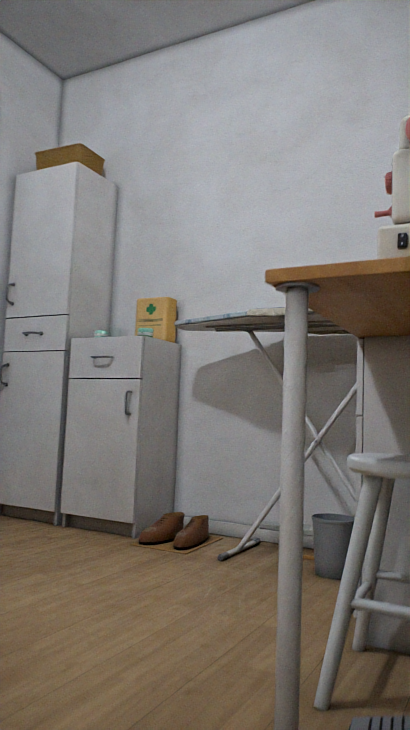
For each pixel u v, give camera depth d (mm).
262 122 2628
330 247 2412
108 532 2458
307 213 2477
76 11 2698
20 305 2783
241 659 1223
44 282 2723
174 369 2649
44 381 2658
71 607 1505
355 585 1057
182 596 1633
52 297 2689
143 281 2853
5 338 2808
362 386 1399
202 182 2748
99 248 2849
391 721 907
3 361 2798
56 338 2650
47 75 3156
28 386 2702
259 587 1750
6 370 2782
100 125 3097
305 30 2573
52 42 2932
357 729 904
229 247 2641
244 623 1438
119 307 2907
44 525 2558
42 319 2704
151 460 2472
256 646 1296
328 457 2095
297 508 858
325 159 2463
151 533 2259
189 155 2800
